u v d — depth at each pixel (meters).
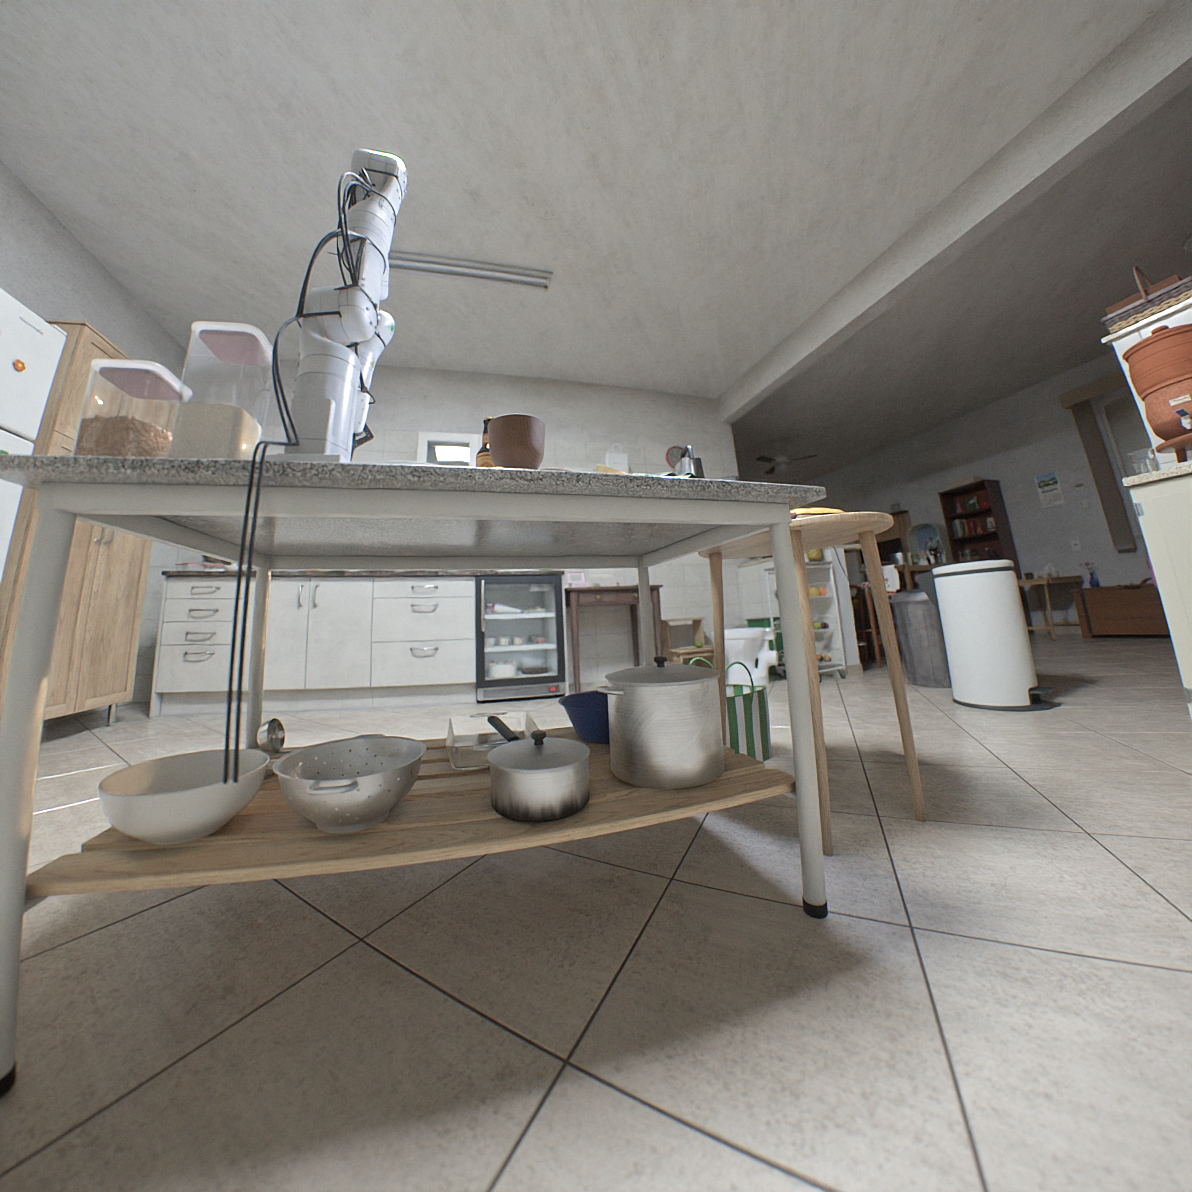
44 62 1.302
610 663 3.562
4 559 1.245
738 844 0.891
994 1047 0.385
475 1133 0.353
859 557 6.448
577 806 0.656
